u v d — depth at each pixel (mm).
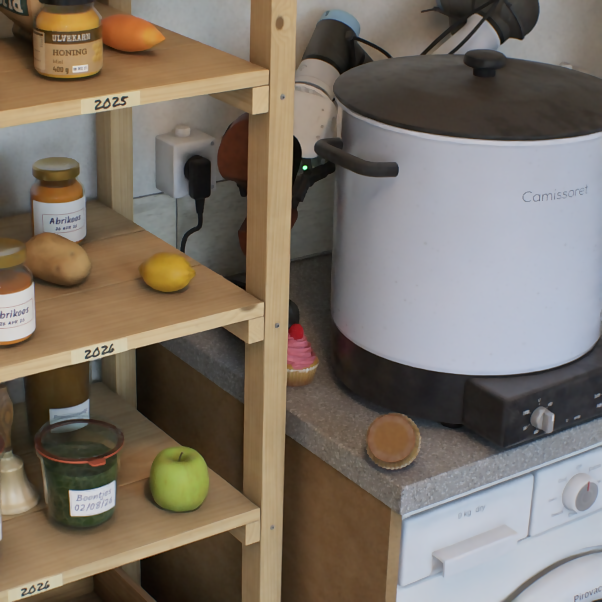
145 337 1720
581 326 1864
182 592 2291
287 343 1845
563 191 1761
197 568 2232
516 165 1729
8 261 1632
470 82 1836
